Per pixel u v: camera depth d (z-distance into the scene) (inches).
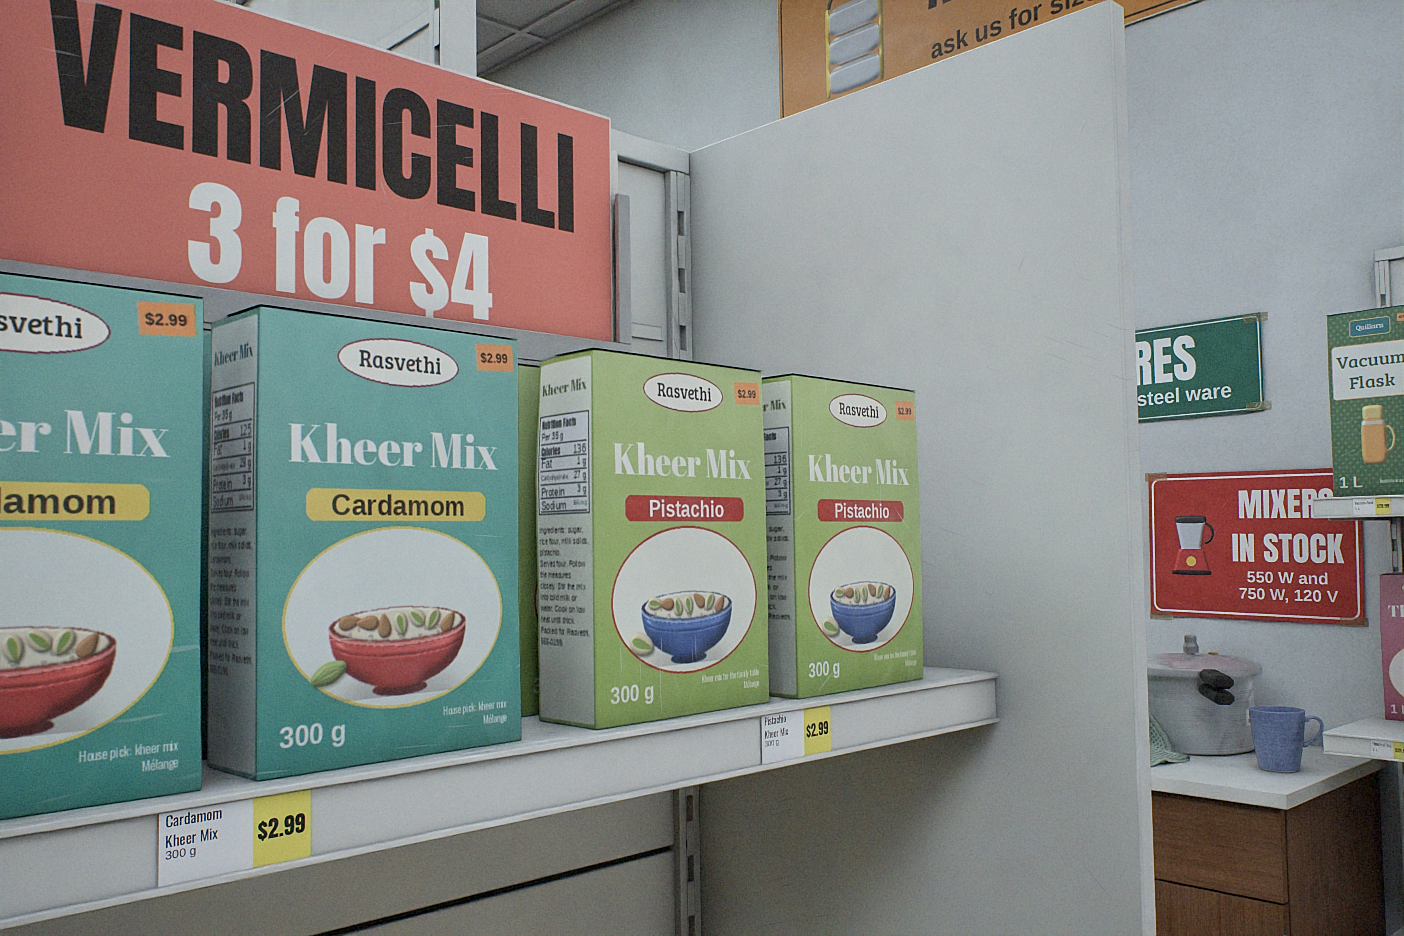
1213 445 97.00
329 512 19.40
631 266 39.83
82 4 26.75
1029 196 31.78
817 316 37.11
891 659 29.58
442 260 32.90
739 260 39.67
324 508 19.34
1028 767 31.36
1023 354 31.79
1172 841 79.71
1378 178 88.60
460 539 21.17
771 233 38.63
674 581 24.59
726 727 24.98
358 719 19.62
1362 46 89.63
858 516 28.86
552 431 24.19
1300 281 92.43
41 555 16.46
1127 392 29.75
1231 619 95.59
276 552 18.74
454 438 21.18
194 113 28.37
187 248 28.10
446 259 32.99
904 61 120.36
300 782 18.45
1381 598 80.64
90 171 26.69
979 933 32.31
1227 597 95.67
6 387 16.28
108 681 16.98
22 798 16.19
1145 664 29.69
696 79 143.35
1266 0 94.85
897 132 35.03
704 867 40.13
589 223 36.59
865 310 35.73
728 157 40.18
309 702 19.01
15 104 25.71
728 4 139.66
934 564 33.68
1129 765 29.34
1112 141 30.09
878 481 29.52
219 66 28.84
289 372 19.05
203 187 28.43
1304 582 91.45
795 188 37.92
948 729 30.26
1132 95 102.87
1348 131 90.19
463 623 21.14
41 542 16.47
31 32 26.00
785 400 27.53
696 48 143.49
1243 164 95.83
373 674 19.84
